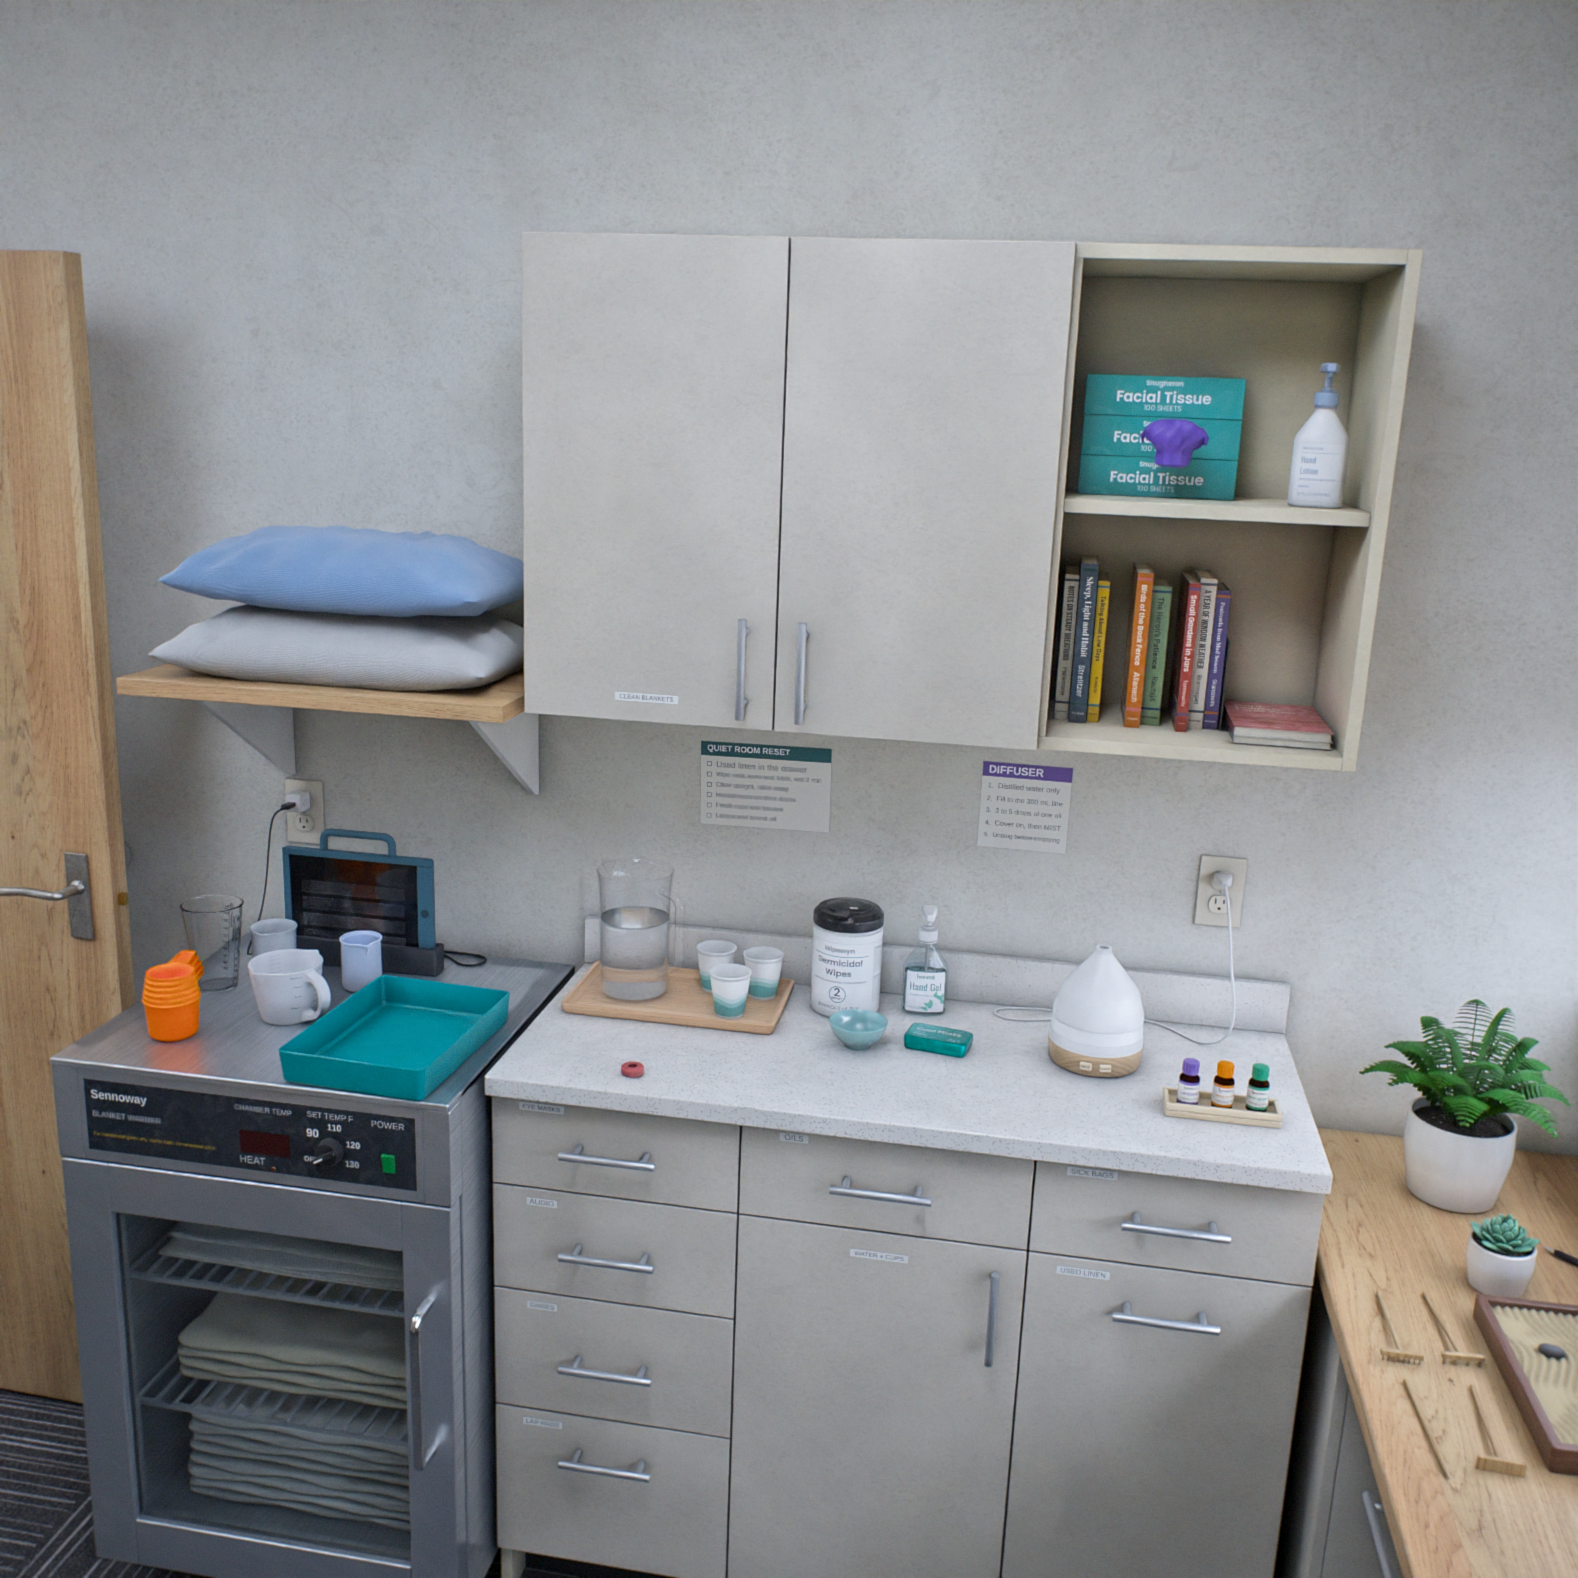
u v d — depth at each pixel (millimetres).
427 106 2315
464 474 2440
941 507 2010
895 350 1973
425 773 2575
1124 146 2153
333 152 2357
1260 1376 2062
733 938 2523
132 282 2465
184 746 2646
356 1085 2069
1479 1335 1892
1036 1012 2442
